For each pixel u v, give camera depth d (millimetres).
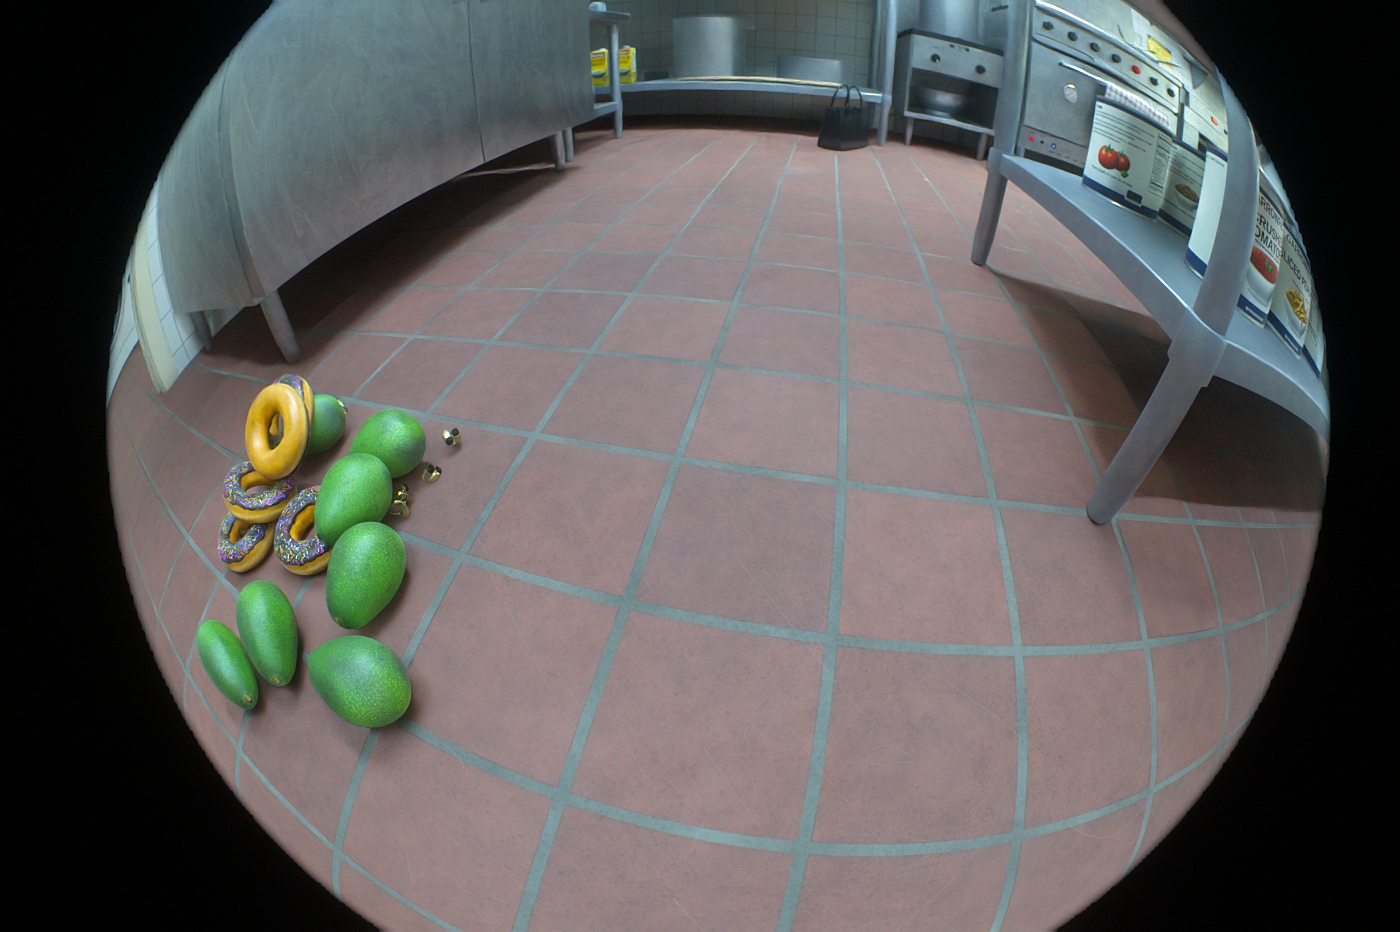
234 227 382
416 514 410
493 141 905
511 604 349
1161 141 415
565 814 232
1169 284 294
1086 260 980
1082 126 1428
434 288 778
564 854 209
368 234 1111
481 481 444
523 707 287
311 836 147
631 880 199
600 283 755
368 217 628
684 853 217
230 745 168
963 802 228
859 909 177
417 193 730
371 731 249
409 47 557
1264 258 226
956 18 1514
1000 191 743
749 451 479
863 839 219
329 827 167
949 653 317
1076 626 317
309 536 376
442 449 476
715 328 648
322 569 341
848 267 808
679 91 2432
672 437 493
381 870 156
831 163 1474
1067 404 538
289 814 152
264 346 673
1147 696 248
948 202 1207
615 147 1693
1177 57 1151
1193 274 344
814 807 240
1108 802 187
